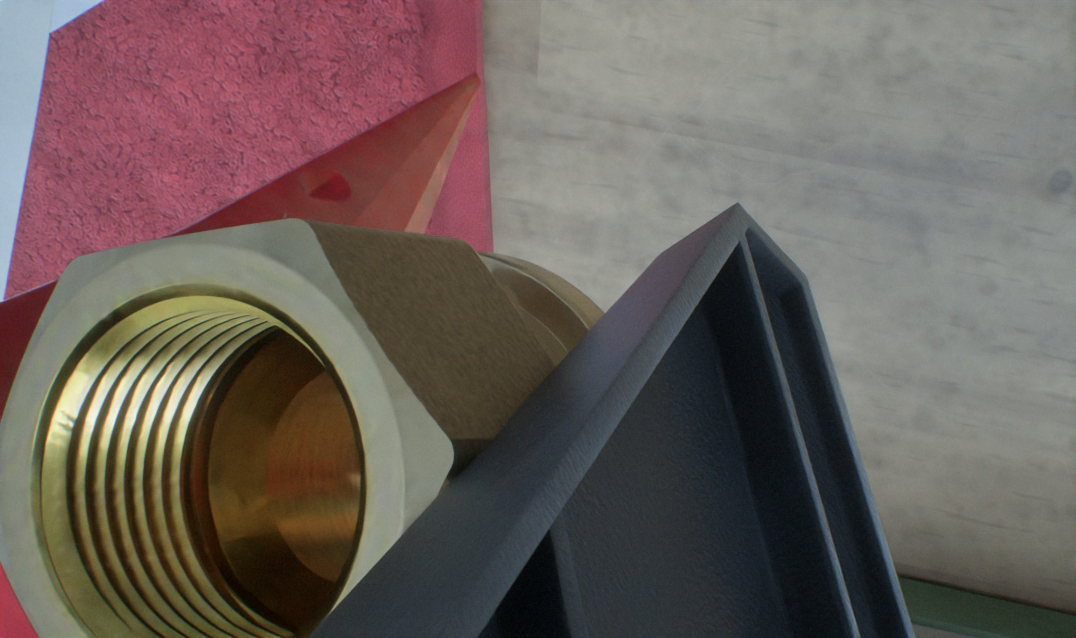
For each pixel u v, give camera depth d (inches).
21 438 5.45
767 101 18.48
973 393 19.02
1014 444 19.11
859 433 19.48
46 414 5.44
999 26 17.68
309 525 6.10
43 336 5.44
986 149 18.12
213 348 5.74
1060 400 18.83
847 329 19.11
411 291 5.39
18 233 20.93
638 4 18.45
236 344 5.80
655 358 5.09
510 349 5.60
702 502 5.57
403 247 5.51
